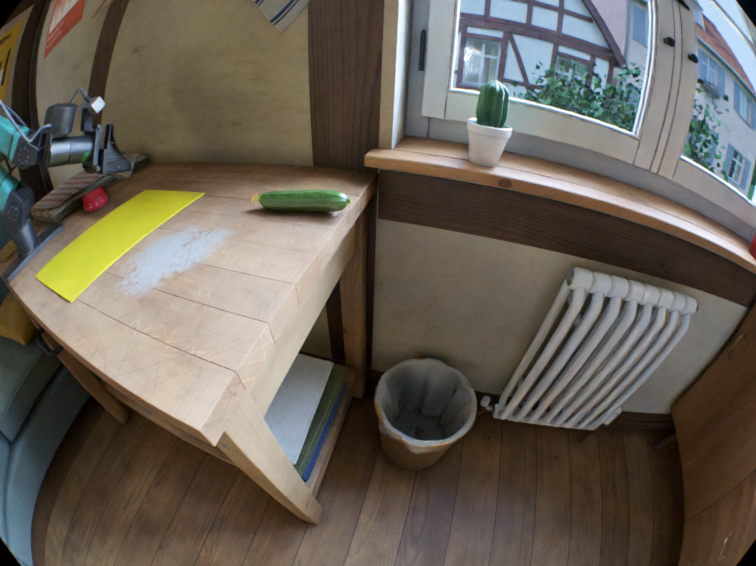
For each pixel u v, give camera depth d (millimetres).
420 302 816
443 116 599
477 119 505
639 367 596
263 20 457
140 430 903
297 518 764
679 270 536
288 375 780
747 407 378
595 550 610
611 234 553
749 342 449
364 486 860
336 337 1002
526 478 863
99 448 795
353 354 937
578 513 735
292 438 651
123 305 302
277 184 567
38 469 487
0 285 638
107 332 268
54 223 461
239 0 429
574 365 649
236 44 497
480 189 586
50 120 287
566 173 561
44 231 435
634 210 457
